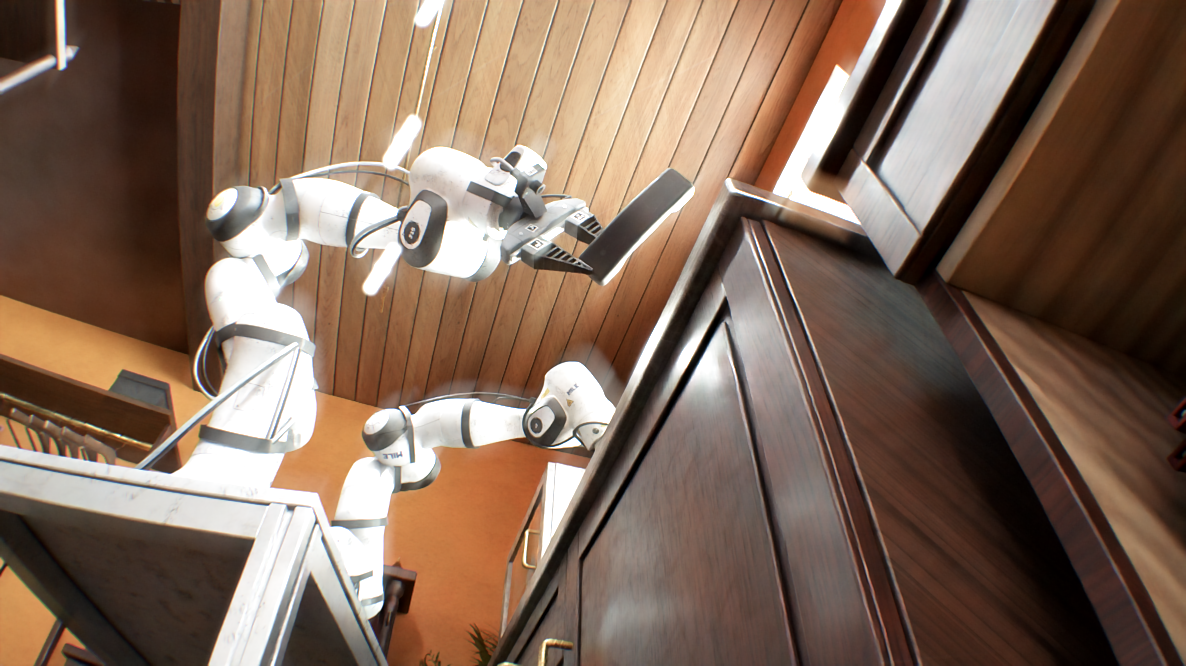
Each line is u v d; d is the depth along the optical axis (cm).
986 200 36.0
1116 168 33.2
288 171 209.3
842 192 50.0
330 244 103.6
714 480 45.6
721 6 179.4
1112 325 40.5
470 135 203.7
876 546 29.1
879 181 45.2
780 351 41.0
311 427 94.8
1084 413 31.5
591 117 200.6
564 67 190.9
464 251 94.5
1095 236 36.1
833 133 50.5
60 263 229.4
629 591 55.9
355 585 114.7
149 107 192.4
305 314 245.9
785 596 33.1
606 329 250.5
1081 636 27.6
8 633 146.5
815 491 32.7
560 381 127.6
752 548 37.5
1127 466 28.6
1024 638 26.5
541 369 262.5
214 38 163.1
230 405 77.7
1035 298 39.1
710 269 57.8
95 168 204.7
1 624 147.2
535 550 187.7
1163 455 31.2
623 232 82.1
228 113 186.1
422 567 225.2
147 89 188.5
